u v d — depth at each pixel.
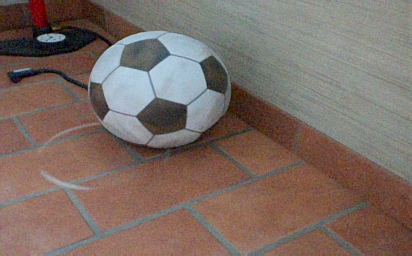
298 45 0.693
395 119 0.596
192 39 0.712
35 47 1.132
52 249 0.584
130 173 0.724
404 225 0.635
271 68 0.763
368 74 0.606
